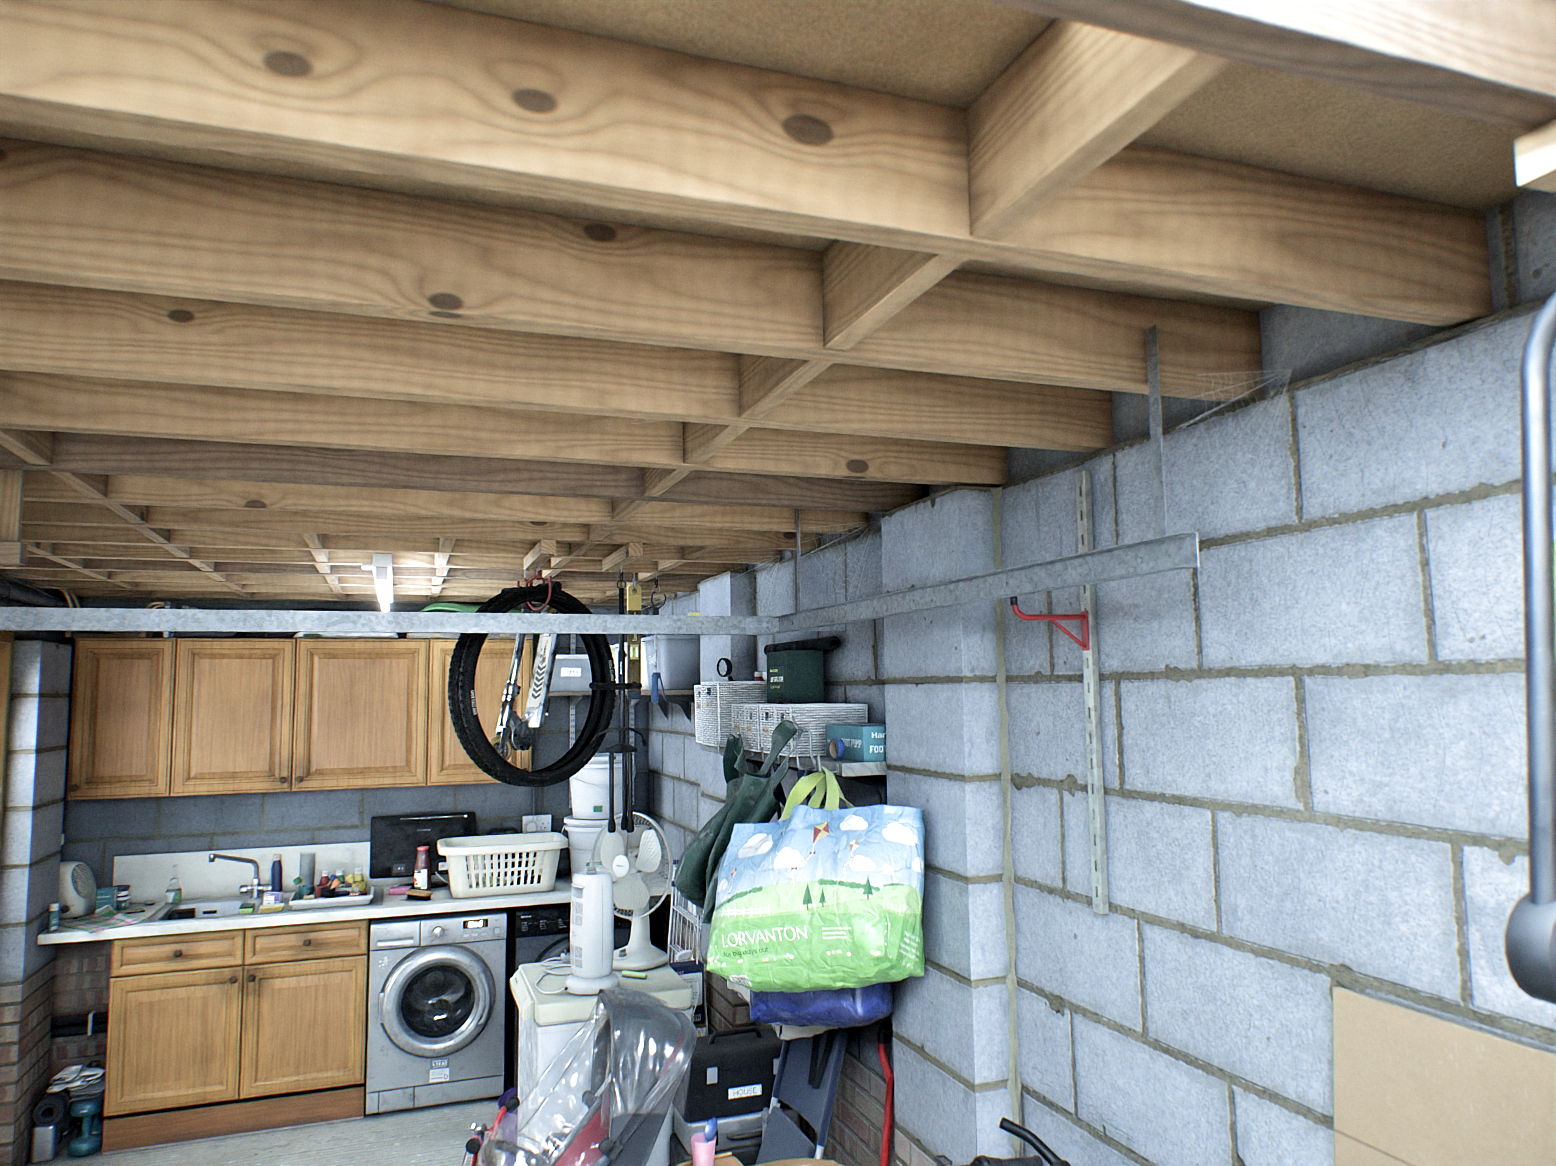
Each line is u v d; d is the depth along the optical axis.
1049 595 2.309
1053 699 2.287
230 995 4.589
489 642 5.373
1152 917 1.974
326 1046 4.697
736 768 3.327
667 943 5.414
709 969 2.582
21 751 4.267
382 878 5.378
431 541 3.599
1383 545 1.529
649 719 5.912
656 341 1.461
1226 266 1.262
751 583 4.213
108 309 1.563
